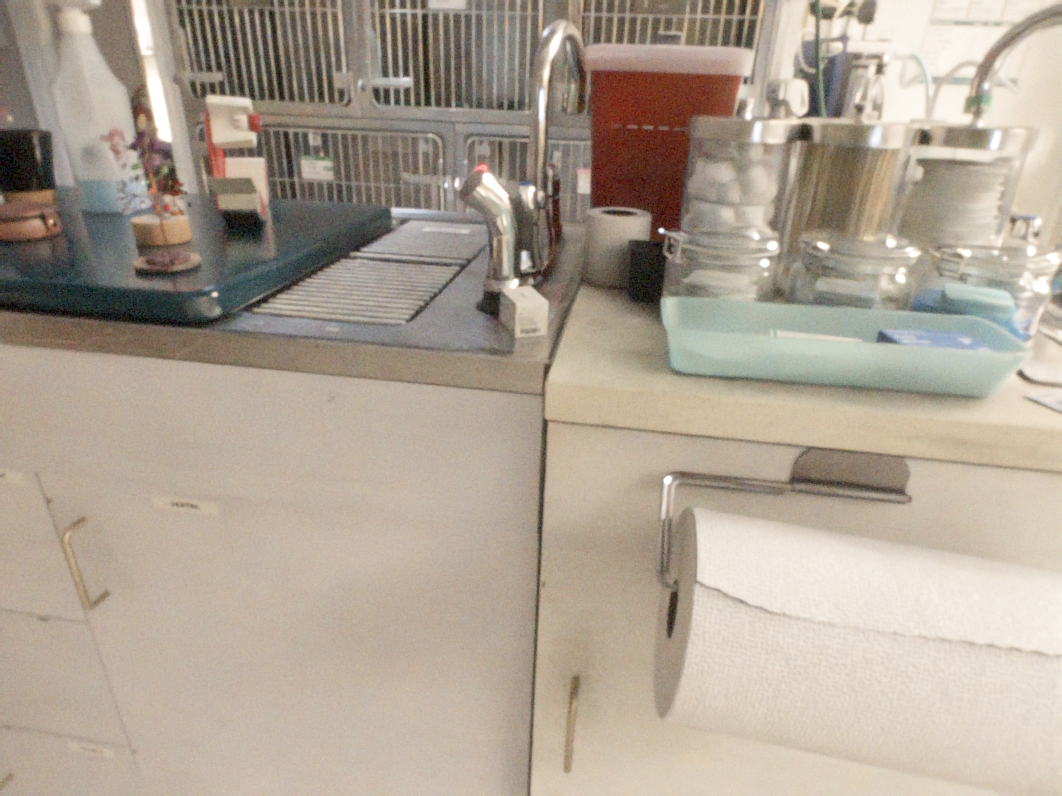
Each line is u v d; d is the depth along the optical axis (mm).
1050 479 489
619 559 584
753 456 520
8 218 725
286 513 664
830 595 426
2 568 770
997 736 404
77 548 735
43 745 915
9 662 846
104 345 595
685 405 494
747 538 456
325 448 607
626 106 766
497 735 753
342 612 710
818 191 661
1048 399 493
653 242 705
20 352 617
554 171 888
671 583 524
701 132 657
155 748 874
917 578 437
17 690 869
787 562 441
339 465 612
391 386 568
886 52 1916
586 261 752
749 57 720
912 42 2615
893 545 475
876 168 633
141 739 870
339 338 572
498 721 743
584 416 512
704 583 428
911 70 2655
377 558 669
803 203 677
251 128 820
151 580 738
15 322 600
